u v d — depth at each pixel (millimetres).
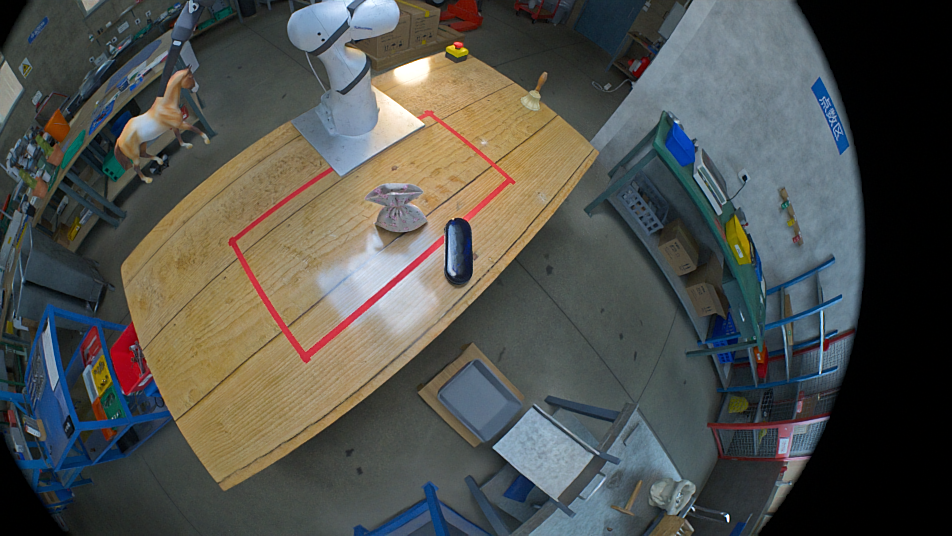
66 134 724
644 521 347
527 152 760
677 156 854
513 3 3429
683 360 1233
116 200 1384
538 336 1297
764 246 669
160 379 418
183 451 826
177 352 458
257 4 2918
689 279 1301
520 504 797
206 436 389
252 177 656
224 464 368
